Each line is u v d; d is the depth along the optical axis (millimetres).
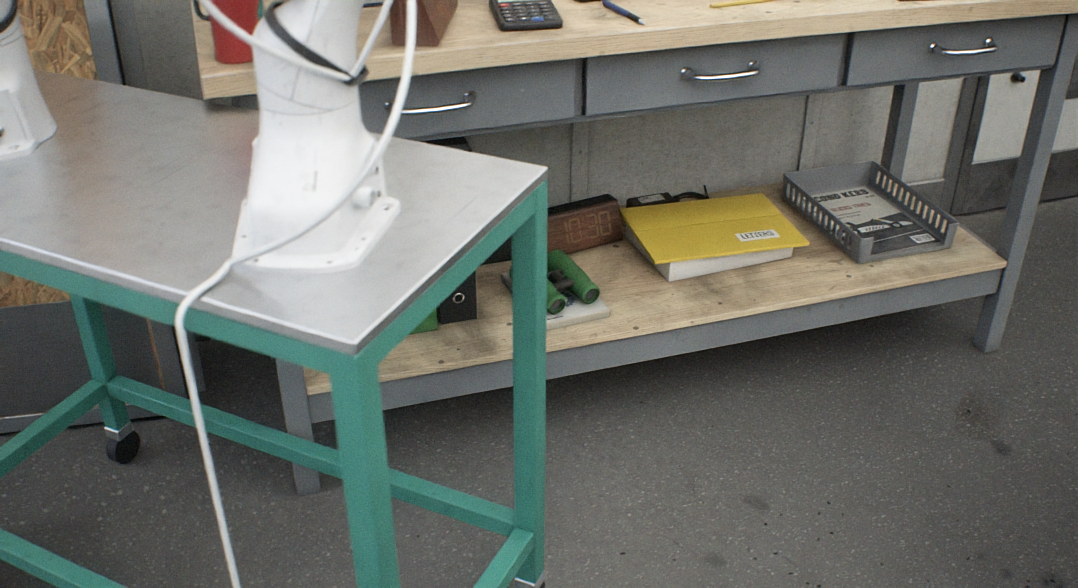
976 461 2085
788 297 2150
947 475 2050
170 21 2074
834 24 1769
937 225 2422
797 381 2319
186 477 2043
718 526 1936
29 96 1393
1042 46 2004
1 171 1340
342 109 1144
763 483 2036
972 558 1858
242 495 2001
